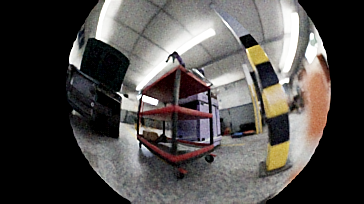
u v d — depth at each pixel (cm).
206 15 217.6
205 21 241.4
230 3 159.5
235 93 355.7
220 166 50.7
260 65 49.3
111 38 196.0
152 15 189.2
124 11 116.5
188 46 298.3
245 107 306.8
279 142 24.4
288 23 115.9
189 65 475.9
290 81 521.6
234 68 498.1
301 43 149.5
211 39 318.7
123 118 473.8
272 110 35.9
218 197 11.5
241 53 373.2
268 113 38.6
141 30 235.1
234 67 489.1
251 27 233.7
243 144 110.0
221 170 42.9
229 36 297.2
